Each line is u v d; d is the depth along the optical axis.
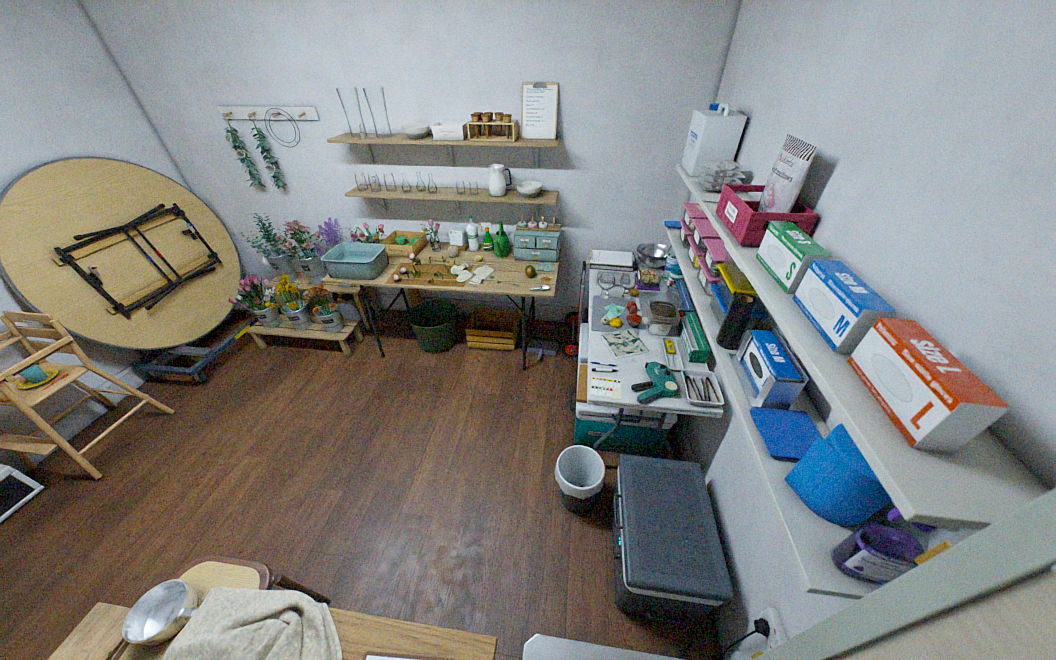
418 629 0.921
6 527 1.975
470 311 3.435
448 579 1.761
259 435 2.424
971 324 0.692
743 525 1.478
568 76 2.214
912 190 0.837
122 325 2.500
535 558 1.828
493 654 0.883
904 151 0.866
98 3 2.312
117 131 2.555
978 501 0.548
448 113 2.430
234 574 1.322
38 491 2.111
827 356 0.801
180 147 2.835
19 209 2.101
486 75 2.268
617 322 2.088
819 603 1.028
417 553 1.852
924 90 0.826
